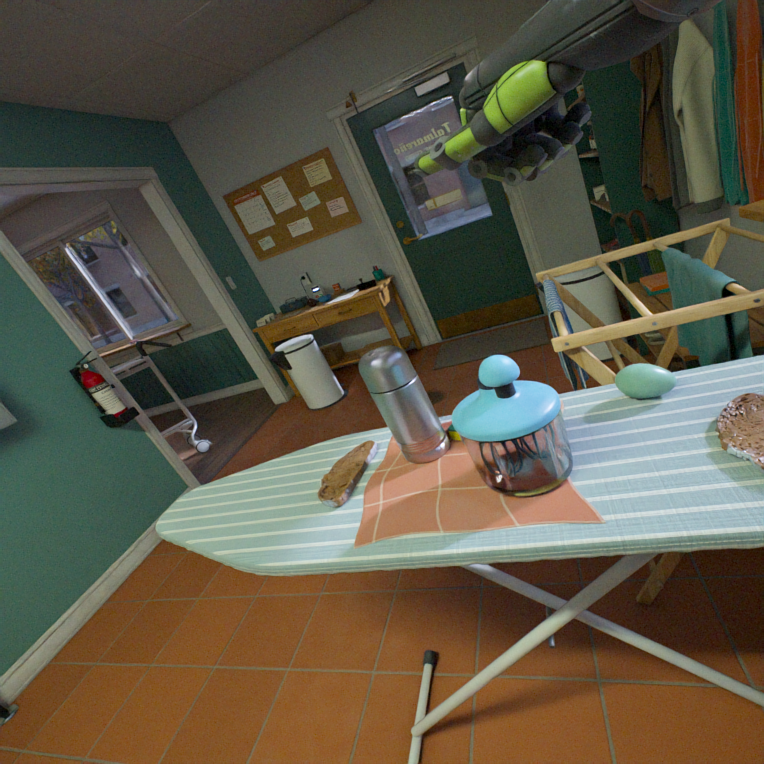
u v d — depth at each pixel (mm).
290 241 3865
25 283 2278
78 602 2089
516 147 315
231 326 3743
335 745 1199
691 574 1279
